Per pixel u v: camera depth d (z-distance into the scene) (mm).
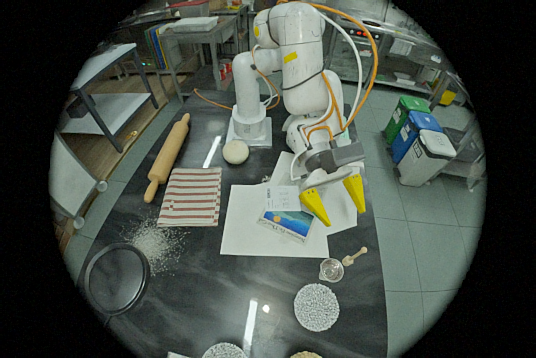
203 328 378
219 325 383
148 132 2065
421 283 1192
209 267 456
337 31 2250
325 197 581
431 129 1453
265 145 706
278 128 775
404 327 1030
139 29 2289
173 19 2166
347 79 2711
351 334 374
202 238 499
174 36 1651
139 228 508
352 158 323
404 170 1646
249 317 395
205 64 2749
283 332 379
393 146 1876
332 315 343
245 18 2738
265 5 2509
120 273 419
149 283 426
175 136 657
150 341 351
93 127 1773
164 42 1718
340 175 395
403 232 1425
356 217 544
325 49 2909
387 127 2027
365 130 2161
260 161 666
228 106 862
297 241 498
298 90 348
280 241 497
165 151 610
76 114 1843
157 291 417
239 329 380
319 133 409
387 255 1319
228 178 618
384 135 2021
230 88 2649
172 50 1981
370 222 536
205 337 368
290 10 277
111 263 431
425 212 1533
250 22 2780
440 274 1219
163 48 1768
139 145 1939
